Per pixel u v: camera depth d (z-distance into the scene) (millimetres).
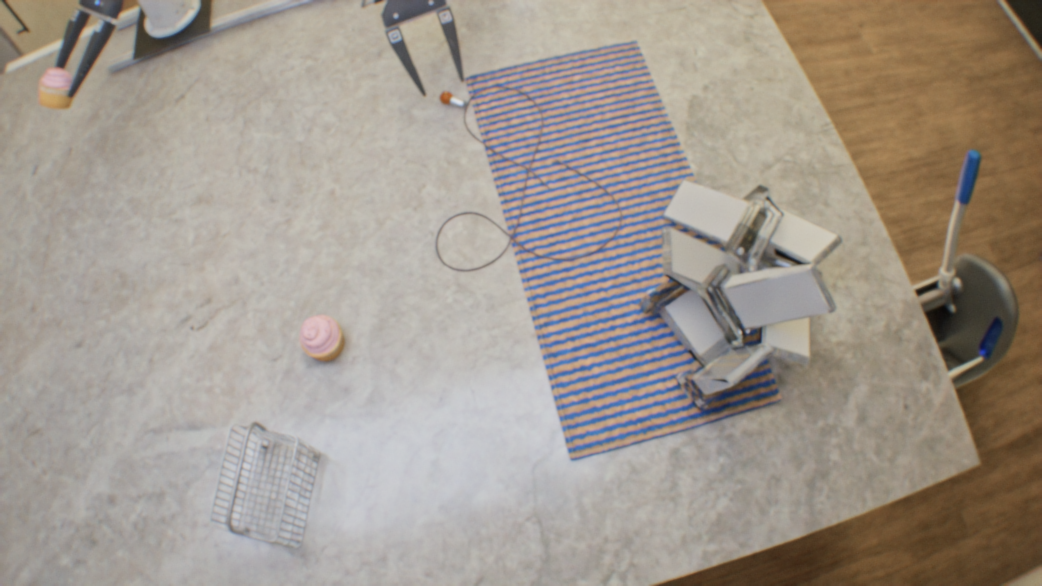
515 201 1115
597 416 978
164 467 989
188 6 1308
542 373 1011
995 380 1705
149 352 1063
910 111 2053
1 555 941
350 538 937
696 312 989
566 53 1225
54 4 1965
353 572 919
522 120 1174
